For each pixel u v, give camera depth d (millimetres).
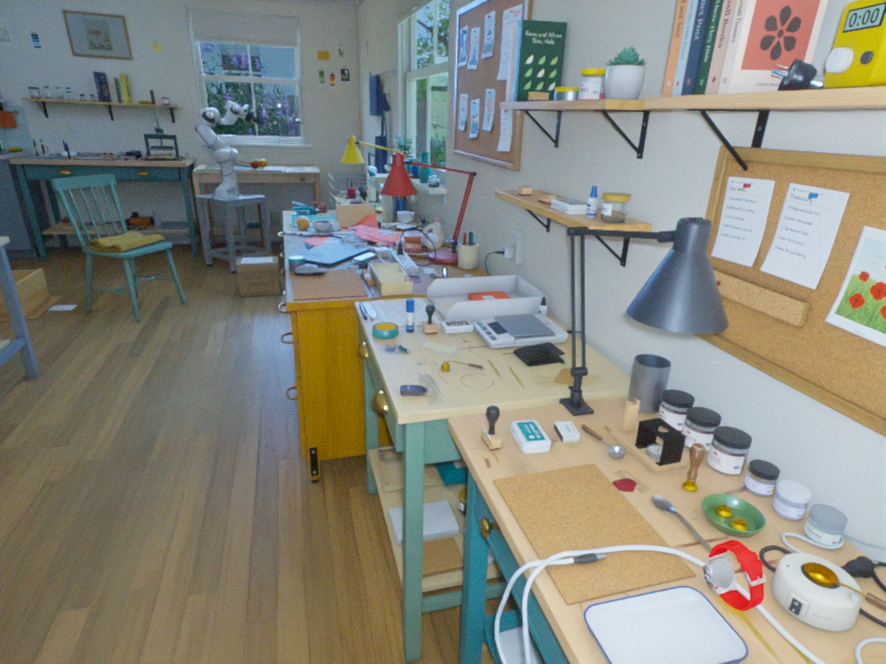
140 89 5223
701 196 1134
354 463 2279
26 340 2850
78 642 1517
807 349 916
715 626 709
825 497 922
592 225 1255
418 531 1322
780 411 990
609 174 1444
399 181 2164
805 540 860
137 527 1916
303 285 2010
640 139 1306
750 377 1047
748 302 1009
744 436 1009
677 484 981
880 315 801
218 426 2520
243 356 3230
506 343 1522
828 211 864
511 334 1531
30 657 1479
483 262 2436
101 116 5221
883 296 797
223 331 3581
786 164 924
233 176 4760
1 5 4779
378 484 1835
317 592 1674
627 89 1195
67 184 3597
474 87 2347
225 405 2697
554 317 1807
